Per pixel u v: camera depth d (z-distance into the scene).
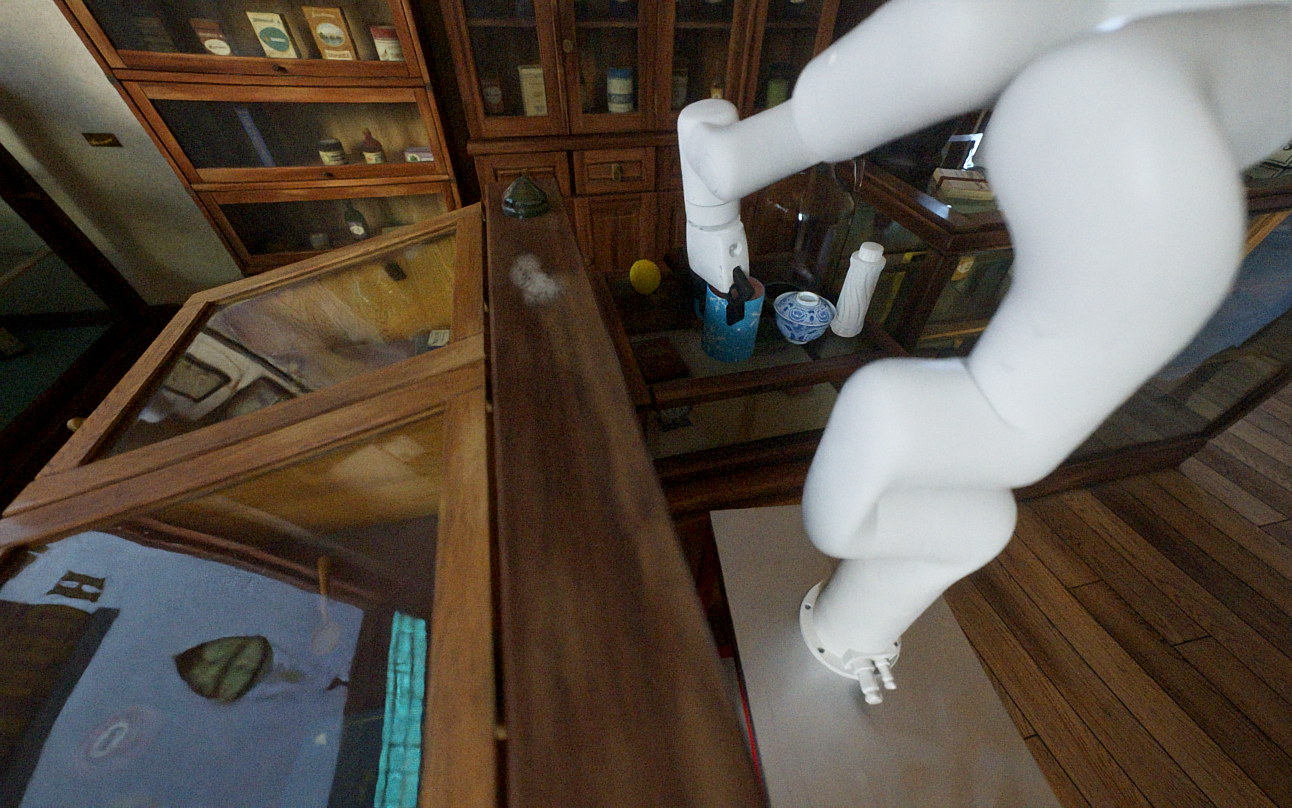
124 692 0.495
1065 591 1.497
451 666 0.301
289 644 0.526
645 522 0.346
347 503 0.593
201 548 0.581
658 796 0.235
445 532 0.370
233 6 1.585
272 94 1.515
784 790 0.504
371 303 0.860
